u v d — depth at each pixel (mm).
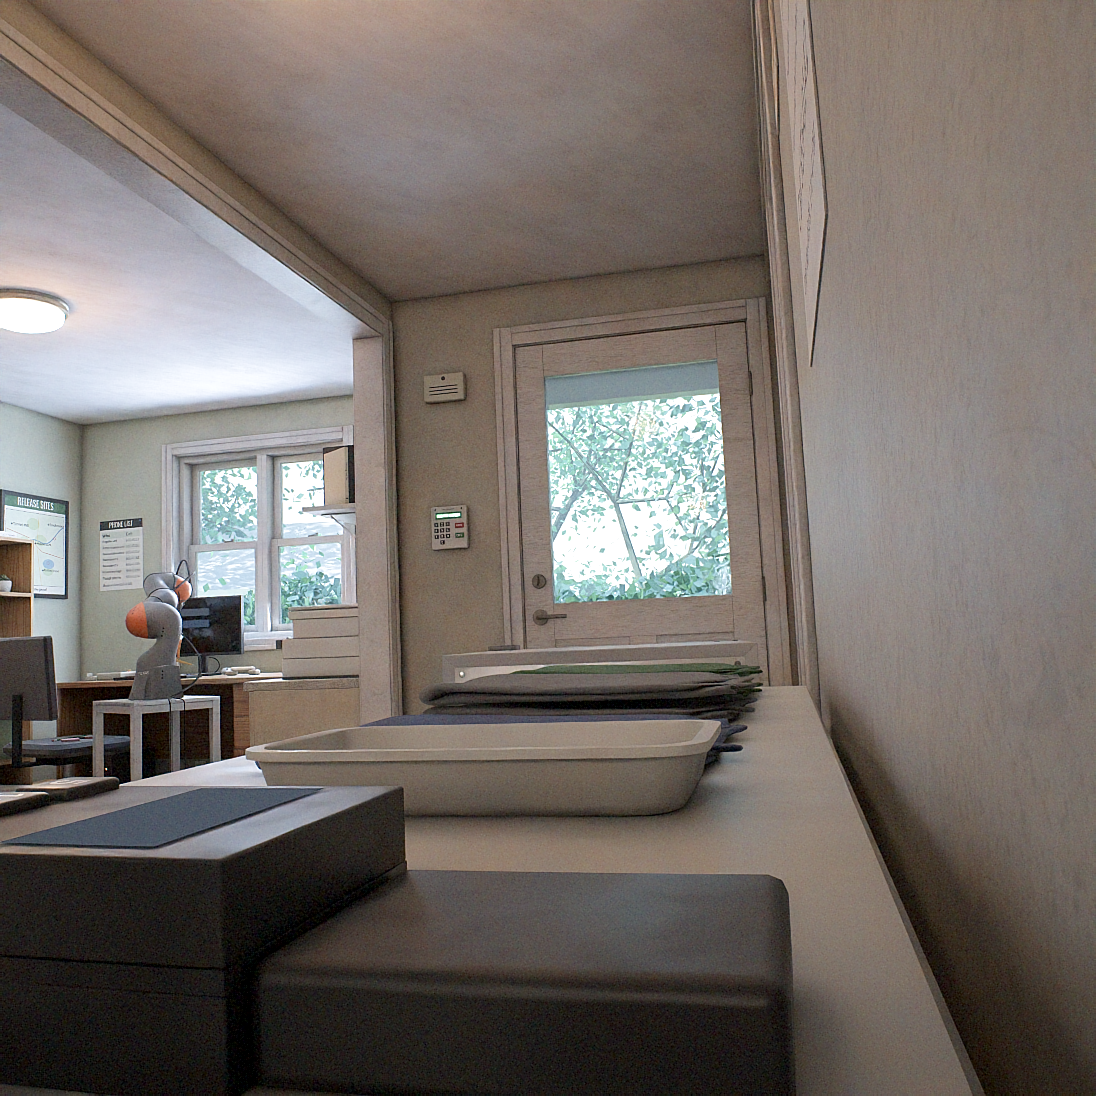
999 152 205
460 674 1482
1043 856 208
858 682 716
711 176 3022
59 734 4946
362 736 525
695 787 463
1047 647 195
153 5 2090
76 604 5739
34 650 4283
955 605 297
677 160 2910
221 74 2363
